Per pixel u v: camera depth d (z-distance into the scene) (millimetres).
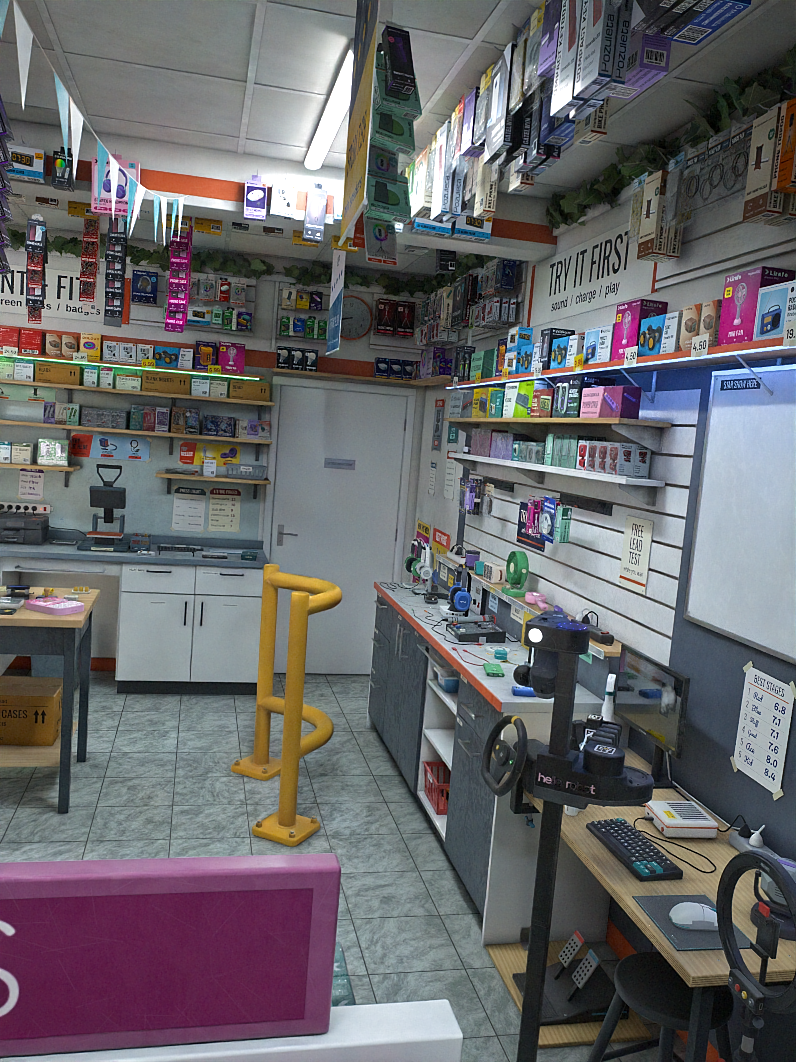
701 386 2819
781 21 2249
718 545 2659
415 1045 651
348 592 6393
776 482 2408
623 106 2884
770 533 2421
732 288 2433
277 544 6232
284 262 6003
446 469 5672
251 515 6170
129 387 5738
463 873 3384
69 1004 601
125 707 5369
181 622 5585
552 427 4001
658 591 3012
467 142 2729
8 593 4135
